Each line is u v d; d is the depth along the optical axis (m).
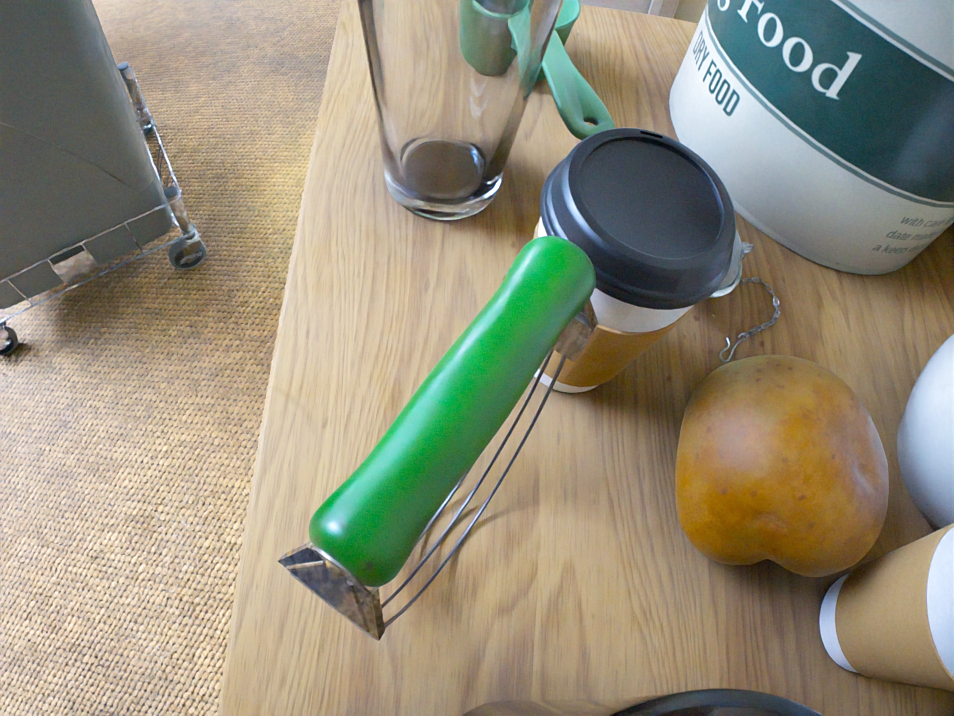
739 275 0.243
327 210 0.303
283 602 0.228
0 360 1.226
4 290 1.083
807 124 0.219
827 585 0.208
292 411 0.260
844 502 0.156
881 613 0.159
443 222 0.294
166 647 0.969
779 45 0.210
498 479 0.241
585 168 0.170
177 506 1.069
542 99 0.328
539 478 0.240
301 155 1.387
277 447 0.254
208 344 1.197
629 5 1.365
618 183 0.167
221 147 1.422
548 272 0.126
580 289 0.127
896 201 0.214
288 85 1.501
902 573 0.154
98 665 0.961
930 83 0.162
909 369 0.242
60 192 0.947
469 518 0.236
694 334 0.260
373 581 0.107
